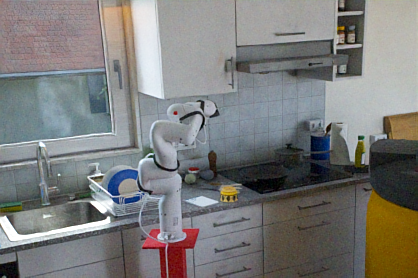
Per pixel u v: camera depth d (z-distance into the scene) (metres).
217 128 3.608
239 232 3.162
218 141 3.634
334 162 3.727
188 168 3.587
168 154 2.447
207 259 3.113
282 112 3.793
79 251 2.779
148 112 3.381
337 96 3.968
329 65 3.277
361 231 3.561
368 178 3.440
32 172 3.175
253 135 3.738
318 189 3.295
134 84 3.313
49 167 2.885
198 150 3.587
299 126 3.880
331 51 3.440
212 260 3.129
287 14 3.228
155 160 2.498
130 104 3.383
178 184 2.617
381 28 3.989
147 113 3.380
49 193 3.106
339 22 3.655
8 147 3.128
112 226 2.792
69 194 3.178
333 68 3.454
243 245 3.143
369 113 4.128
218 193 3.228
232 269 3.202
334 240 3.482
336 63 3.295
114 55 3.252
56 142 3.228
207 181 3.453
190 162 3.583
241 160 3.744
